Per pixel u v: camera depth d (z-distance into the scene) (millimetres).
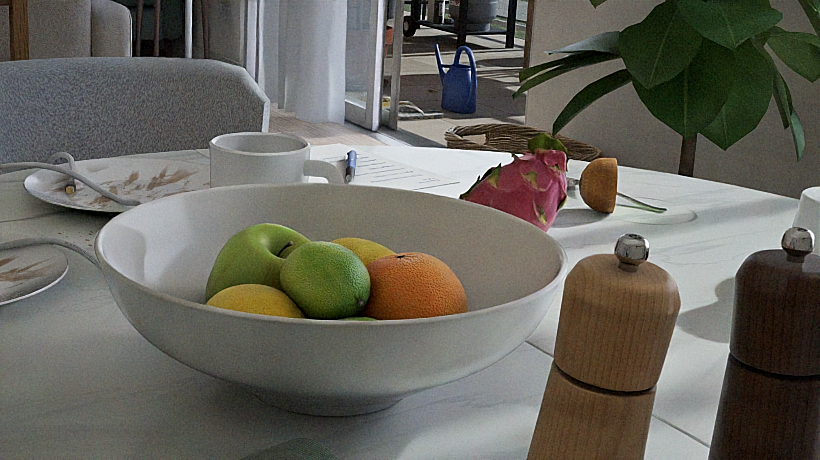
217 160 996
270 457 660
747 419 539
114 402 748
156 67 1697
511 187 1043
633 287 488
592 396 501
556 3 3973
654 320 489
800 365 526
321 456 667
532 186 1042
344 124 5319
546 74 2742
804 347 523
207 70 1704
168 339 674
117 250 773
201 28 6568
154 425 721
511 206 1040
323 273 720
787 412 532
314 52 5127
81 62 1663
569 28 3929
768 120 3258
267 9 5450
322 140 4994
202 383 783
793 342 522
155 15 6014
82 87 1661
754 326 529
